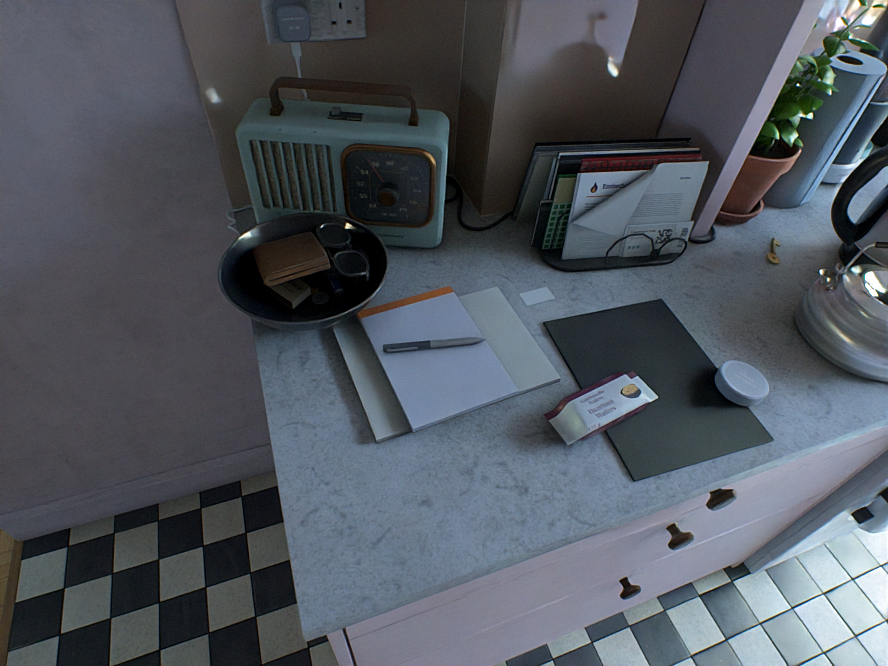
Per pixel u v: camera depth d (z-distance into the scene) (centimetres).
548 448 66.3
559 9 75.2
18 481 125.8
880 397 74.9
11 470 122.5
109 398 117.3
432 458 64.4
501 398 69.3
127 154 82.9
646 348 78.1
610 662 129.9
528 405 70.4
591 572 87.1
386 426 66.1
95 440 125.0
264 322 69.6
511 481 63.0
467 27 85.3
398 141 75.2
